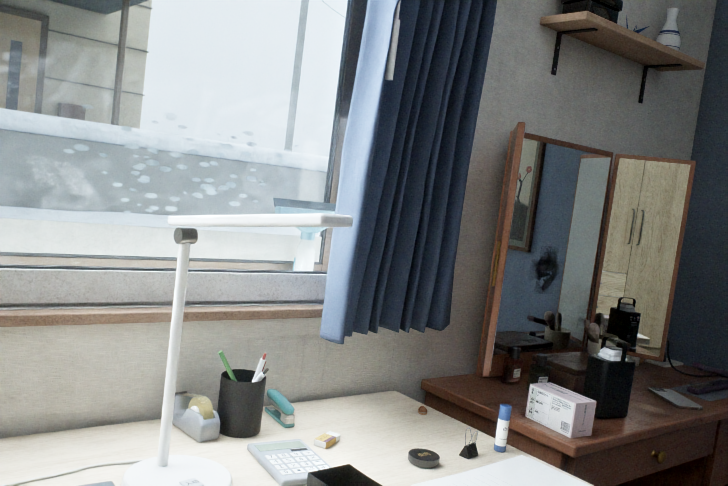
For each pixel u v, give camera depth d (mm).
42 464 1015
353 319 1374
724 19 2262
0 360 1083
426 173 1438
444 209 1487
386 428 1347
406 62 1344
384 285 1430
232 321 1330
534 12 1737
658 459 1538
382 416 1414
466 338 1757
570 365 1703
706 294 2269
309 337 1449
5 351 1086
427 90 1446
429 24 1389
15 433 1113
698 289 2290
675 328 2344
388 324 1493
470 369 1784
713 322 2247
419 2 1334
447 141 1487
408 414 1447
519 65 1731
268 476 1070
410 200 1464
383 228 1400
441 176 1497
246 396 1201
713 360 2242
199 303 1312
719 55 2269
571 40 1844
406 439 1301
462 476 1158
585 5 1701
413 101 1404
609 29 1715
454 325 1722
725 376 2093
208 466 1042
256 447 1145
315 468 1089
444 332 1703
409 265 1461
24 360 1105
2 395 1092
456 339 1734
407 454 1229
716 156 2263
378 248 1406
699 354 2278
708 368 1839
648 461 1555
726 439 1802
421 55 1369
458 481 1136
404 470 1158
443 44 1422
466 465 1212
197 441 1170
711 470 1778
